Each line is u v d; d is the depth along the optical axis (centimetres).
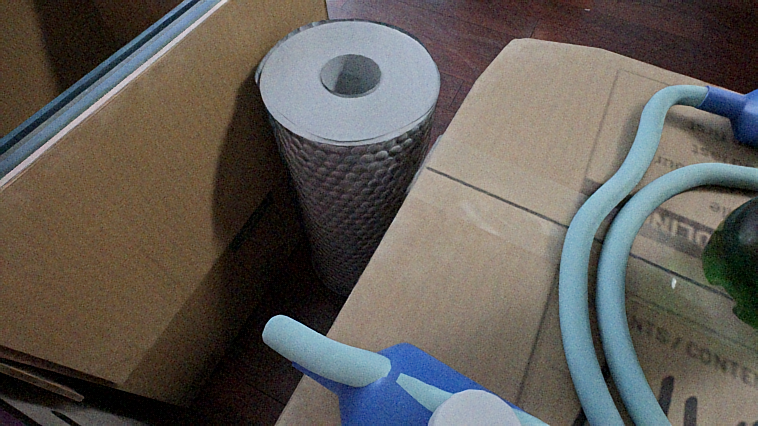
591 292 19.0
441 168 22.7
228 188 33.6
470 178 22.4
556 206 21.5
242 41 29.4
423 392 12.7
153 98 24.3
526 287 19.1
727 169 21.7
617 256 18.7
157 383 36.6
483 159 23.1
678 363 17.4
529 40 29.8
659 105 23.7
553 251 20.1
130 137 23.8
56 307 23.1
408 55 30.9
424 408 12.5
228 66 29.0
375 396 12.7
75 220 22.4
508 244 20.2
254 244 43.5
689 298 19.0
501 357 17.3
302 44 31.5
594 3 87.7
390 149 28.1
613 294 17.7
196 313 38.1
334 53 30.8
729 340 18.0
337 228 36.7
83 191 22.3
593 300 18.8
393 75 29.8
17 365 24.9
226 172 32.7
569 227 20.2
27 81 50.4
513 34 81.1
